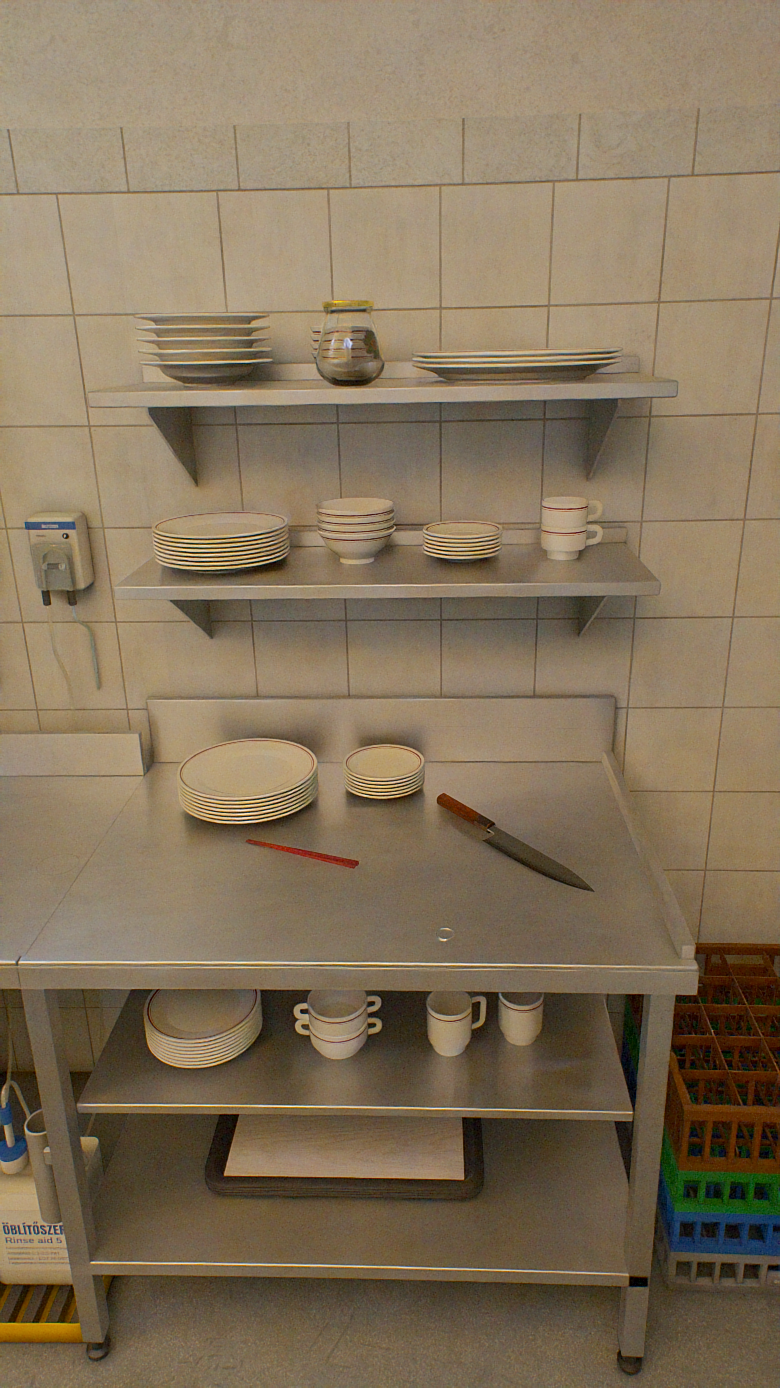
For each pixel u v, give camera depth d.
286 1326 1.807
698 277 1.720
